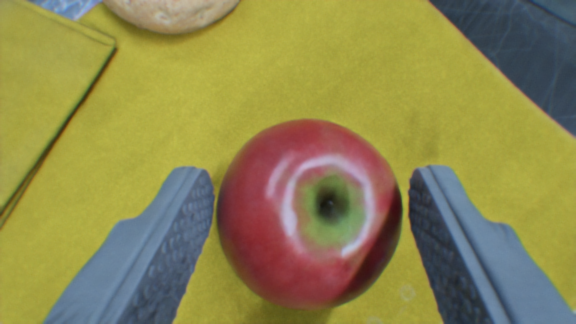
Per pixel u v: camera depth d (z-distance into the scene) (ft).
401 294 0.542
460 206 0.318
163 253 0.305
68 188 0.618
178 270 0.332
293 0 0.672
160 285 0.299
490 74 0.612
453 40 0.631
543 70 0.612
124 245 0.295
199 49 0.662
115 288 0.254
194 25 0.627
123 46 0.673
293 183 0.372
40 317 0.569
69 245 0.594
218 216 0.422
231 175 0.410
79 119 0.646
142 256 0.285
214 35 0.667
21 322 0.569
